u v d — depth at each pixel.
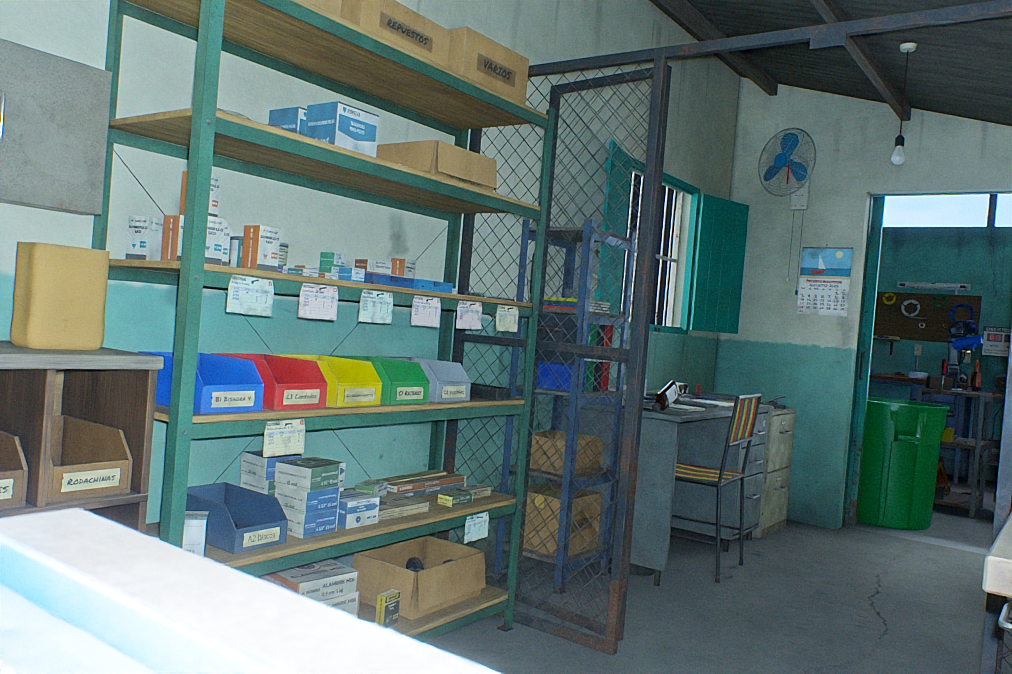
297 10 1.962
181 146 2.190
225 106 2.301
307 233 2.572
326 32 2.148
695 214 5.003
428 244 3.037
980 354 7.646
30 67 1.797
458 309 2.525
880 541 4.746
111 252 2.067
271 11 2.027
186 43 2.190
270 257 2.021
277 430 1.995
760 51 4.654
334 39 2.199
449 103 2.758
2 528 0.327
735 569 3.913
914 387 7.424
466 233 3.173
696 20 4.190
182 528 1.811
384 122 2.807
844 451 4.968
